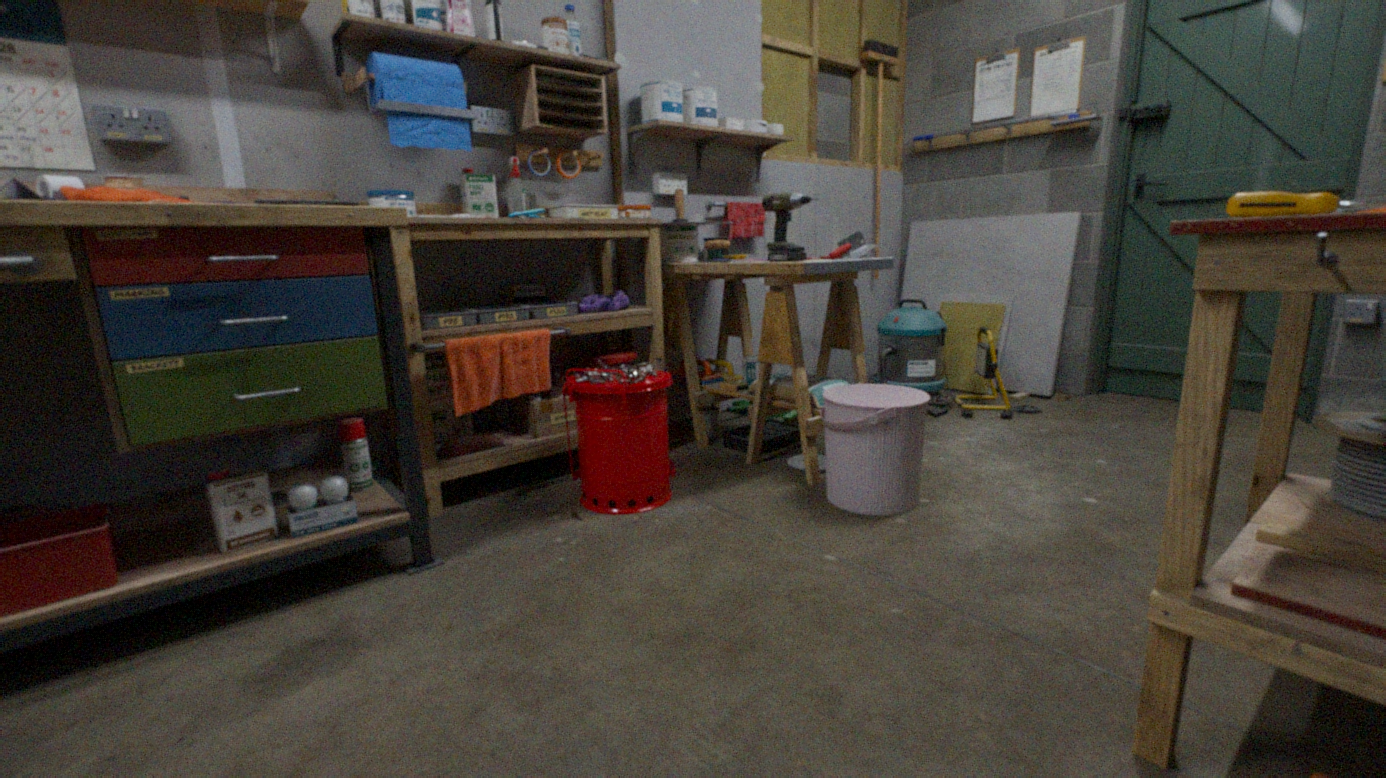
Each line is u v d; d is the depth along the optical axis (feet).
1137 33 9.486
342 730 3.568
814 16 10.297
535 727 3.545
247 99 6.020
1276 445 4.150
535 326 6.876
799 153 10.654
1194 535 2.879
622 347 9.147
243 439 6.398
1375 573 2.882
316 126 6.400
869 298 12.297
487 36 6.969
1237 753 3.216
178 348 4.118
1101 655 4.005
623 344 9.101
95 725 3.668
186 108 5.753
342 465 6.555
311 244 4.501
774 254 6.815
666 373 6.696
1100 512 6.093
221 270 4.200
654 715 3.608
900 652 4.096
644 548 5.648
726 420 9.802
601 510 6.432
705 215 9.418
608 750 3.364
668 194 8.786
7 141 5.085
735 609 4.645
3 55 5.005
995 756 3.245
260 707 3.774
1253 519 3.599
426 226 6.018
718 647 4.207
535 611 4.701
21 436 5.391
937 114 11.705
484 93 7.395
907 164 12.317
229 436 6.320
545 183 8.032
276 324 4.439
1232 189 9.092
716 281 9.745
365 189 6.761
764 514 6.290
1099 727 3.416
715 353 9.952
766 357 7.186
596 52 8.210
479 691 3.853
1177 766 3.149
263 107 6.106
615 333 9.028
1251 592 2.800
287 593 5.069
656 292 7.816
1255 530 3.465
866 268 6.983
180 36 5.656
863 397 6.254
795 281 6.953
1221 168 9.202
